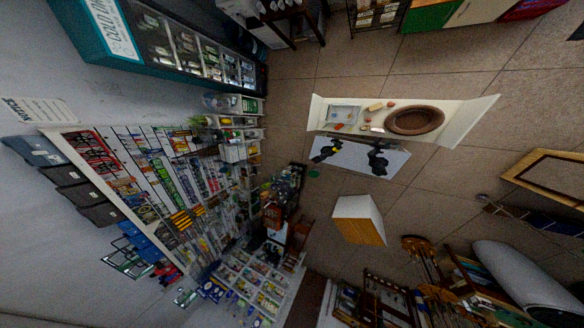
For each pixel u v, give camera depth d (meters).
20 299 1.339
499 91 1.379
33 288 1.383
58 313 1.594
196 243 3.031
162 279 2.459
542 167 1.332
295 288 4.556
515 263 1.697
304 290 4.589
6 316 1.273
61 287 1.544
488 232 2.019
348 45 1.707
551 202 1.592
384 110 1.303
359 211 2.177
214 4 1.666
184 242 2.734
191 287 3.418
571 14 1.062
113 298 2.026
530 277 1.545
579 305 1.311
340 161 1.783
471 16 1.142
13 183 1.119
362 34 1.608
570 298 1.355
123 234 1.781
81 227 1.517
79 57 1.174
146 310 2.554
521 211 1.666
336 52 1.791
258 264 4.217
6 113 1.011
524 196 1.667
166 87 1.722
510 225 1.864
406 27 1.330
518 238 1.895
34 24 0.989
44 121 1.140
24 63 1.005
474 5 1.038
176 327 3.454
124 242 1.904
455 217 2.117
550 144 1.398
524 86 1.303
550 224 1.531
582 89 1.186
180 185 2.282
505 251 1.847
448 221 2.190
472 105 0.959
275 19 1.380
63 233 1.425
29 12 0.964
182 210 2.444
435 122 1.120
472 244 2.175
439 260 2.382
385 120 1.269
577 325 1.285
